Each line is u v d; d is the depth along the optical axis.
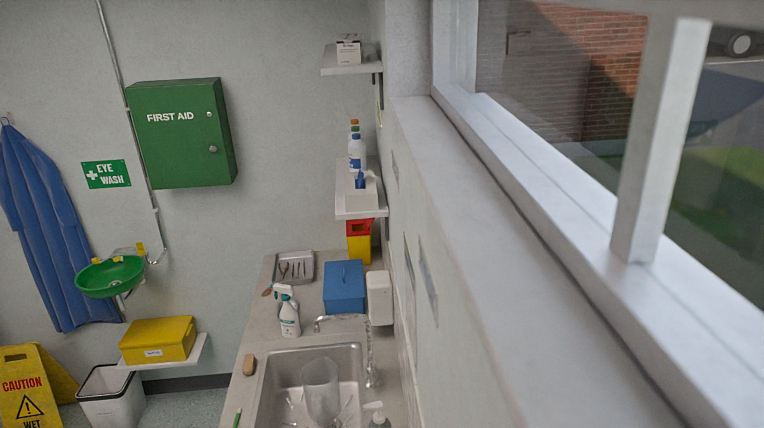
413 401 1.285
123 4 2.001
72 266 2.445
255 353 1.874
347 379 1.962
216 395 2.865
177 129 2.089
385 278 1.821
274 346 1.905
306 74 2.185
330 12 2.082
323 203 2.466
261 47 2.119
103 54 2.076
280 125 2.274
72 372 2.786
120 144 2.248
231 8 2.042
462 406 0.641
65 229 2.343
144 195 2.364
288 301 1.883
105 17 2.015
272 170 2.366
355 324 2.005
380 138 2.002
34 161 2.179
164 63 2.113
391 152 1.441
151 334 2.526
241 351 1.887
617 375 0.429
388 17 1.343
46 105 2.145
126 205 2.379
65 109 2.159
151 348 2.486
